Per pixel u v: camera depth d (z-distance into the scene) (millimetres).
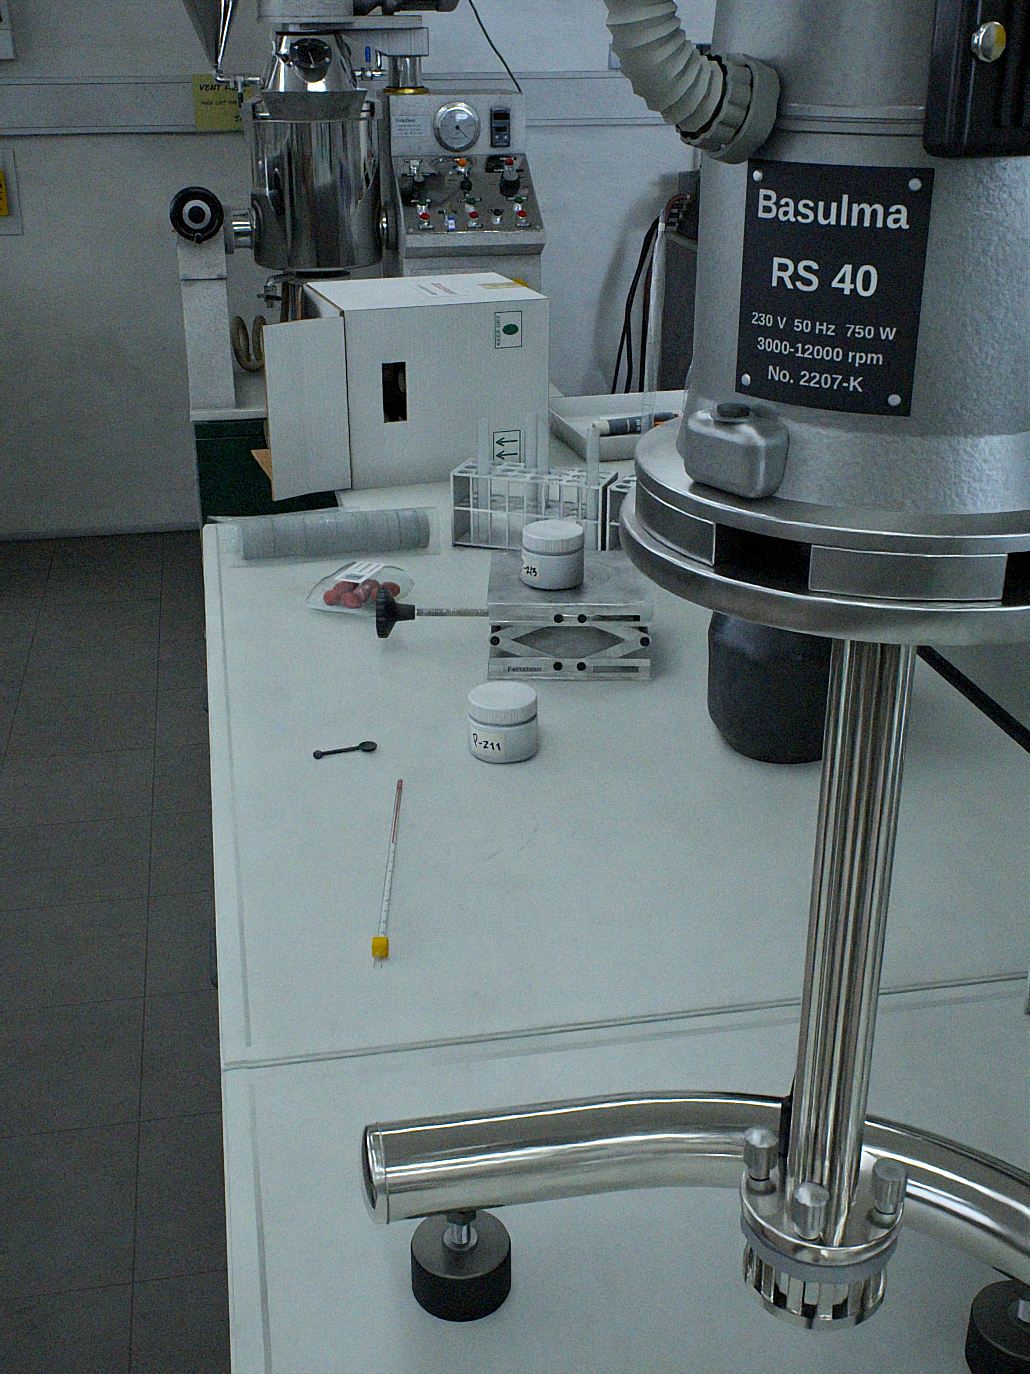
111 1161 2275
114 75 4471
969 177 372
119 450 4890
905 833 1316
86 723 3668
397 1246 879
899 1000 1090
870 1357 806
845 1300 561
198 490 3993
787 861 1274
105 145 4539
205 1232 2143
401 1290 849
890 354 391
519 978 1122
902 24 364
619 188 4860
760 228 400
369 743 1473
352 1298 844
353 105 3836
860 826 503
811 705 1390
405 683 1611
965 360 389
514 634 1607
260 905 1214
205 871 3038
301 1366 802
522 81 4640
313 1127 973
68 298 4685
